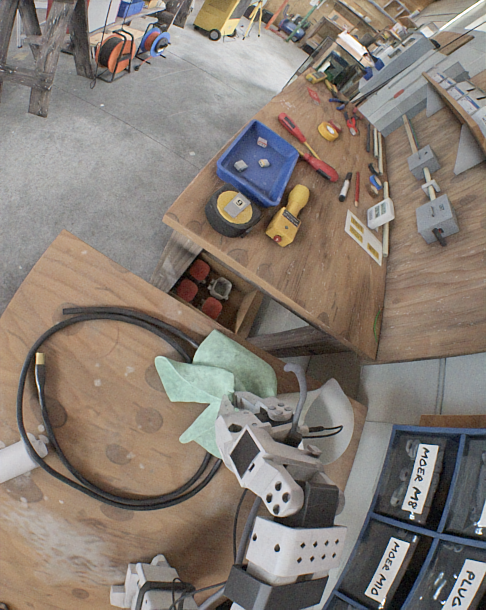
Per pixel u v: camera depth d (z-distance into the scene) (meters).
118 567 0.186
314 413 0.345
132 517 0.221
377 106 1.066
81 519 0.191
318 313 0.438
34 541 0.149
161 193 1.289
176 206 0.352
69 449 0.214
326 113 0.713
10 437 0.182
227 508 0.278
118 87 1.297
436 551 0.113
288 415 0.199
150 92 1.418
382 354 0.492
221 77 1.850
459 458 0.153
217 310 0.967
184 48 1.750
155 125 1.373
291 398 0.305
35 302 0.234
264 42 2.666
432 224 0.469
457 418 0.284
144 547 0.212
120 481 0.230
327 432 0.313
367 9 2.382
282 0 2.755
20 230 0.882
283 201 0.466
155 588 0.144
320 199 0.530
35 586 0.116
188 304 0.867
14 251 0.855
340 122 0.747
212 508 0.270
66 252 0.264
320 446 0.300
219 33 1.913
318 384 0.402
